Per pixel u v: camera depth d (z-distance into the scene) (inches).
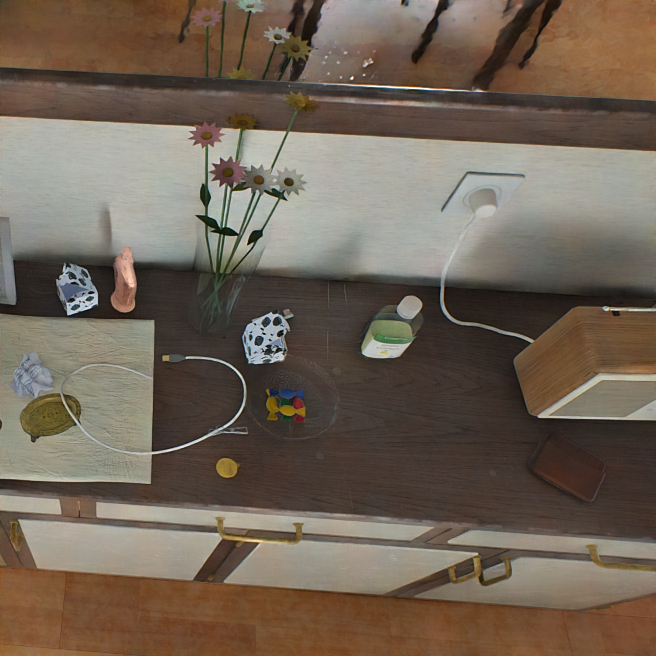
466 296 46.17
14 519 48.19
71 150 39.16
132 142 38.26
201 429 41.60
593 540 41.38
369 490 39.79
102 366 43.54
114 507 42.91
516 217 41.30
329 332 44.84
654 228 41.24
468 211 40.67
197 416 42.01
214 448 41.02
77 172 40.71
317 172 39.23
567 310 45.64
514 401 42.48
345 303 45.91
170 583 69.08
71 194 42.48
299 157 38.31
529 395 41.34
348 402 42.45
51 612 67.78
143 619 67.46
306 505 39.37
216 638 66.63
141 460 40.55
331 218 42.64
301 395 41.32
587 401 38.76
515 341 44.51
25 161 40.22
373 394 42.71
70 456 40.64
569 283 46.69
